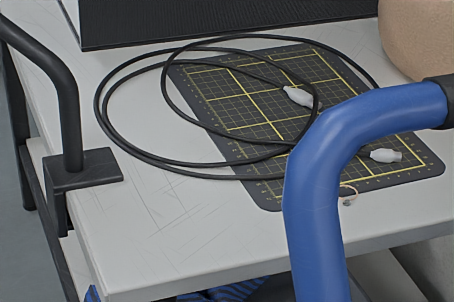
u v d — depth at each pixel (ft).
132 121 2.348
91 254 1.925
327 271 1.143
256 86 2.524
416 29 2.378
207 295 3.982
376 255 4.319
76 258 4.143
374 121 1.141
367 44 2.798
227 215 2.063
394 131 1.169
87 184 2.094
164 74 2.514
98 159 2.163
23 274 4.911
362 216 2.097
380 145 2.330
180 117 2.381
